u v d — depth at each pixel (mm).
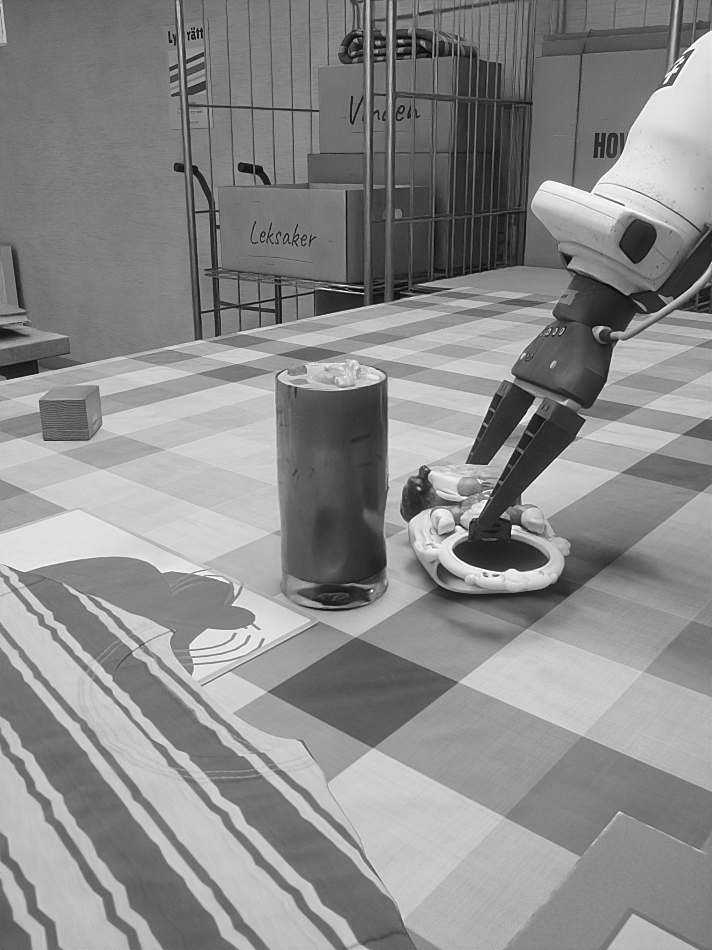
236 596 570
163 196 3985
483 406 999
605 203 498
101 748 421
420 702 461
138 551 635
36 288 4960
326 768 412
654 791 394
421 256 2515
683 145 526
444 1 2781
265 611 551
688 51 545
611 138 2264
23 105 4567
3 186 4917
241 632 527
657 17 2363
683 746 424
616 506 715
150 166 3991
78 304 4705
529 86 2595
